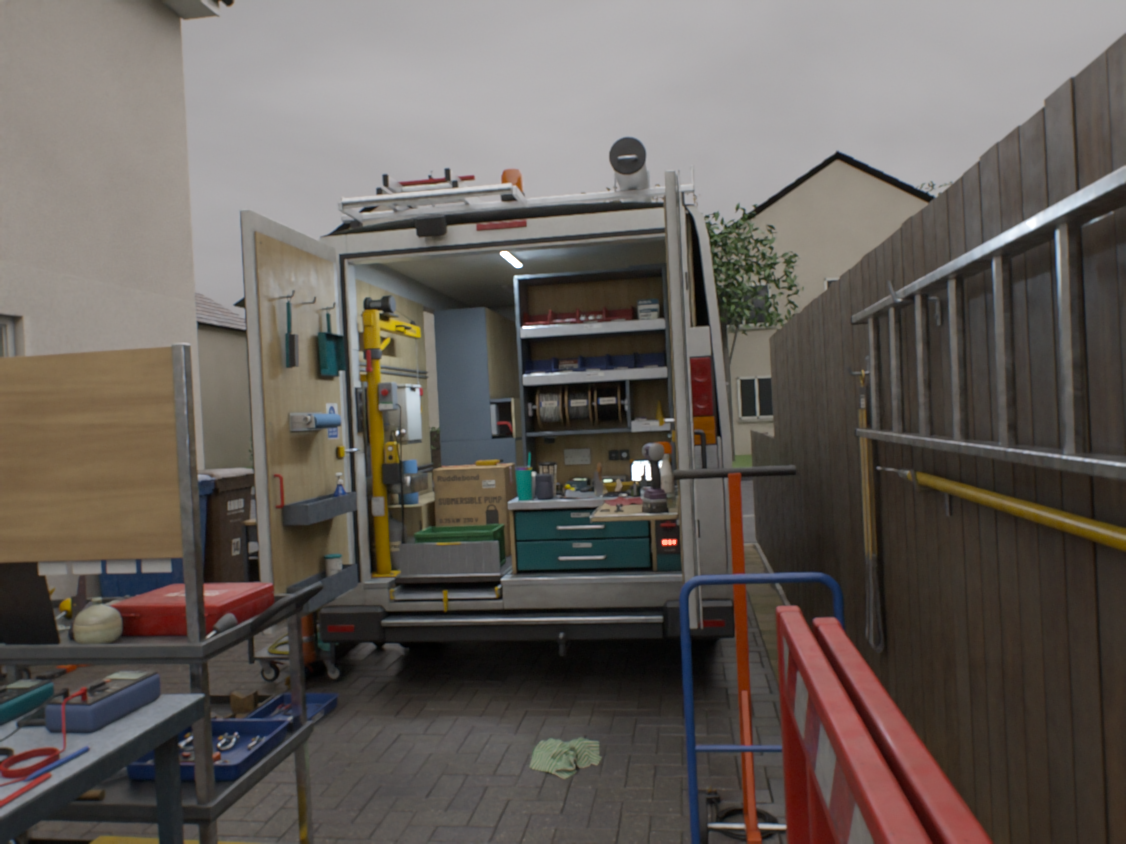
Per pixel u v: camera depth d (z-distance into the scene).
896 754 0.819
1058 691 1.427
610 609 4.021
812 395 4.050
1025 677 1.570
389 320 4.453
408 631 4.031
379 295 4.797
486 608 4.026
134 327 6.655
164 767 1.705
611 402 4.501
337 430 3.894
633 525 4.046
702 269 3.983
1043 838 1.521
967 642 1.897
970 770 1.919
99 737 1.539
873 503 2.713
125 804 1.870
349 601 4.122
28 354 5.563
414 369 5.354
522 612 4.083
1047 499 1.434
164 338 7.036
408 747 3.528
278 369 3.358
